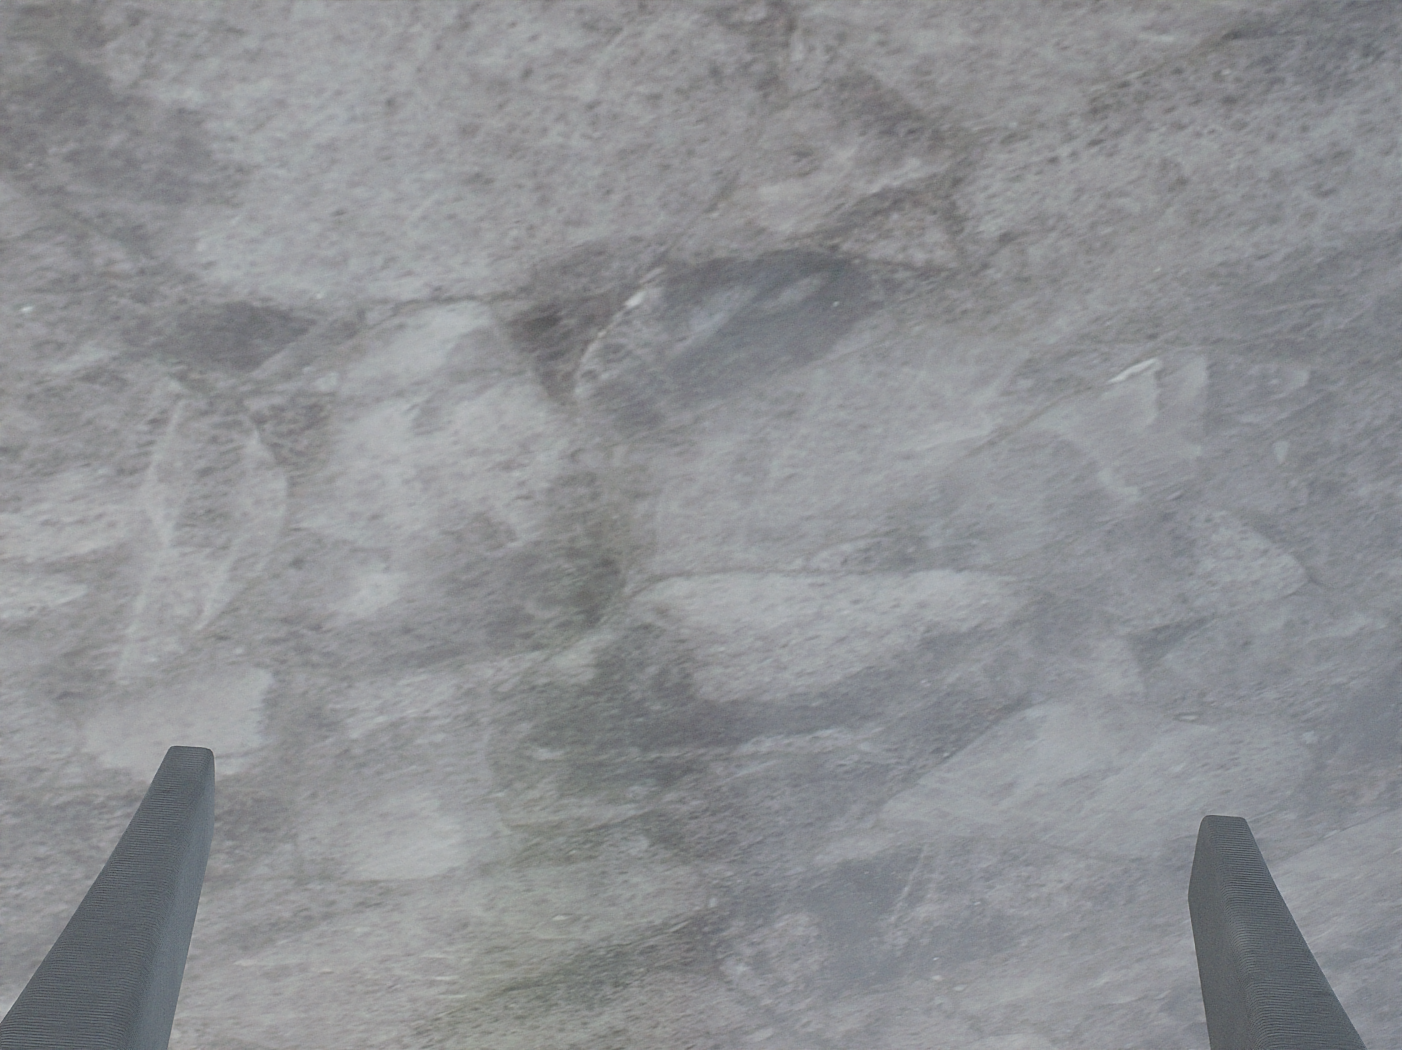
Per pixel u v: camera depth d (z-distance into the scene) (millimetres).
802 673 426
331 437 356
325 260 331
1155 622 439
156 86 303
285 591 379
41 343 330
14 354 331
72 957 267
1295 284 379
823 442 382
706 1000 504
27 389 336
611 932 476
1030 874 496
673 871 464
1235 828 298
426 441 361
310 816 425
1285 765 486
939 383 378
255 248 326
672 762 437
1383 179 366
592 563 391
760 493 388
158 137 309
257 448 354
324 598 383
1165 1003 552
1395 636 460
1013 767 464
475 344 349
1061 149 346
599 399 363
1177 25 334
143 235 320
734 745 438
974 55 330
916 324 367
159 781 292
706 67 321
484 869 449
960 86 333
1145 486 409
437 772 424
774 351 364
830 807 460
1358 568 441
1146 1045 566
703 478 382
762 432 377
